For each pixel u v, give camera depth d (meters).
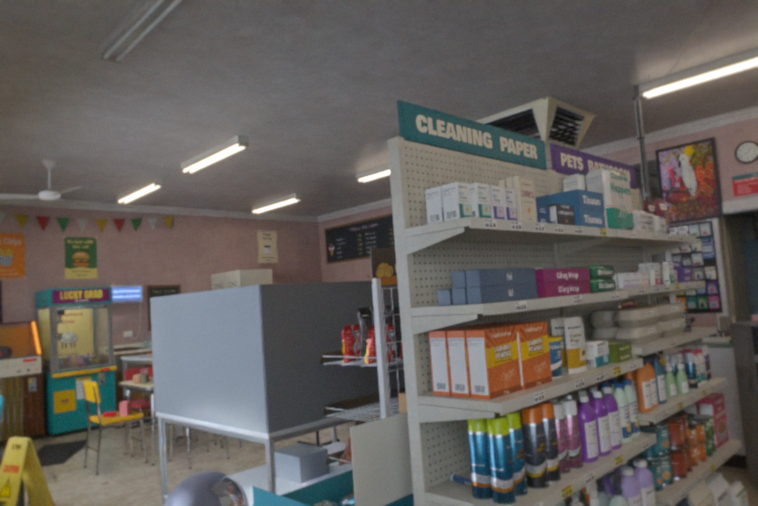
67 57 3.633
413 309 1.756
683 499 2.335
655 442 2.170
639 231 2.461
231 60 3.848
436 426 1.810
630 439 2.103
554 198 2.221
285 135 5.621
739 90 5.246
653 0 3.442
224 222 9.630
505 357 1.662
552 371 1.875
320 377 3.129
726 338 4.250
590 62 4.331
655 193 10.394
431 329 1.703
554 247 2.460
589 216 2.199
